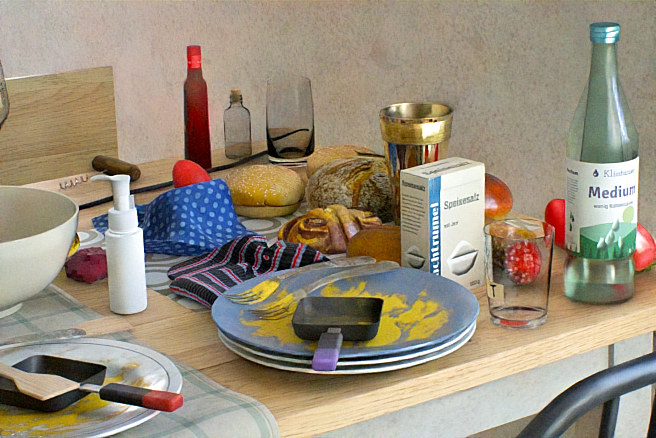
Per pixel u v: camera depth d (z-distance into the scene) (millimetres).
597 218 1710
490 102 2560
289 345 1569
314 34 2936
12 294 1701
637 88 2287
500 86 2533
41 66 3946
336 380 1561
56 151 2646
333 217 1940
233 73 3198
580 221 1720
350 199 2007
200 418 1462
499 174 2575
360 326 1562
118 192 1725
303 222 1942
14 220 1866
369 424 1630
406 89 2737
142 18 3470
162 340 1677
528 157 2509
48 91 2615
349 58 2859
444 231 1754
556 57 2414
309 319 1639
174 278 1855
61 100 2629
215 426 1446
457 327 1581
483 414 1718
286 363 1548
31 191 1859
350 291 1723
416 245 1758
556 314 1718
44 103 2617
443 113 1971
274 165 2136
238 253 1884
